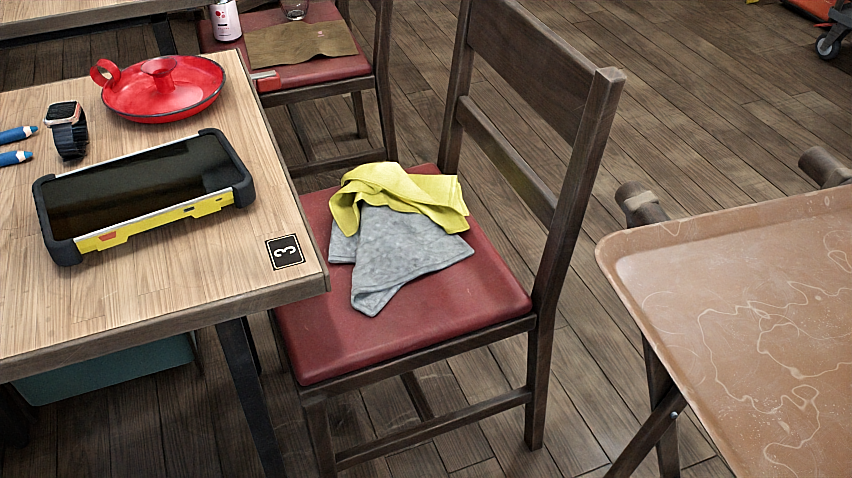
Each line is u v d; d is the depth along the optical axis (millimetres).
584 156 865
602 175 1980
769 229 640
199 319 683
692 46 2563
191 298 686
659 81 2374
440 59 2512
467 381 1455
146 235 757
